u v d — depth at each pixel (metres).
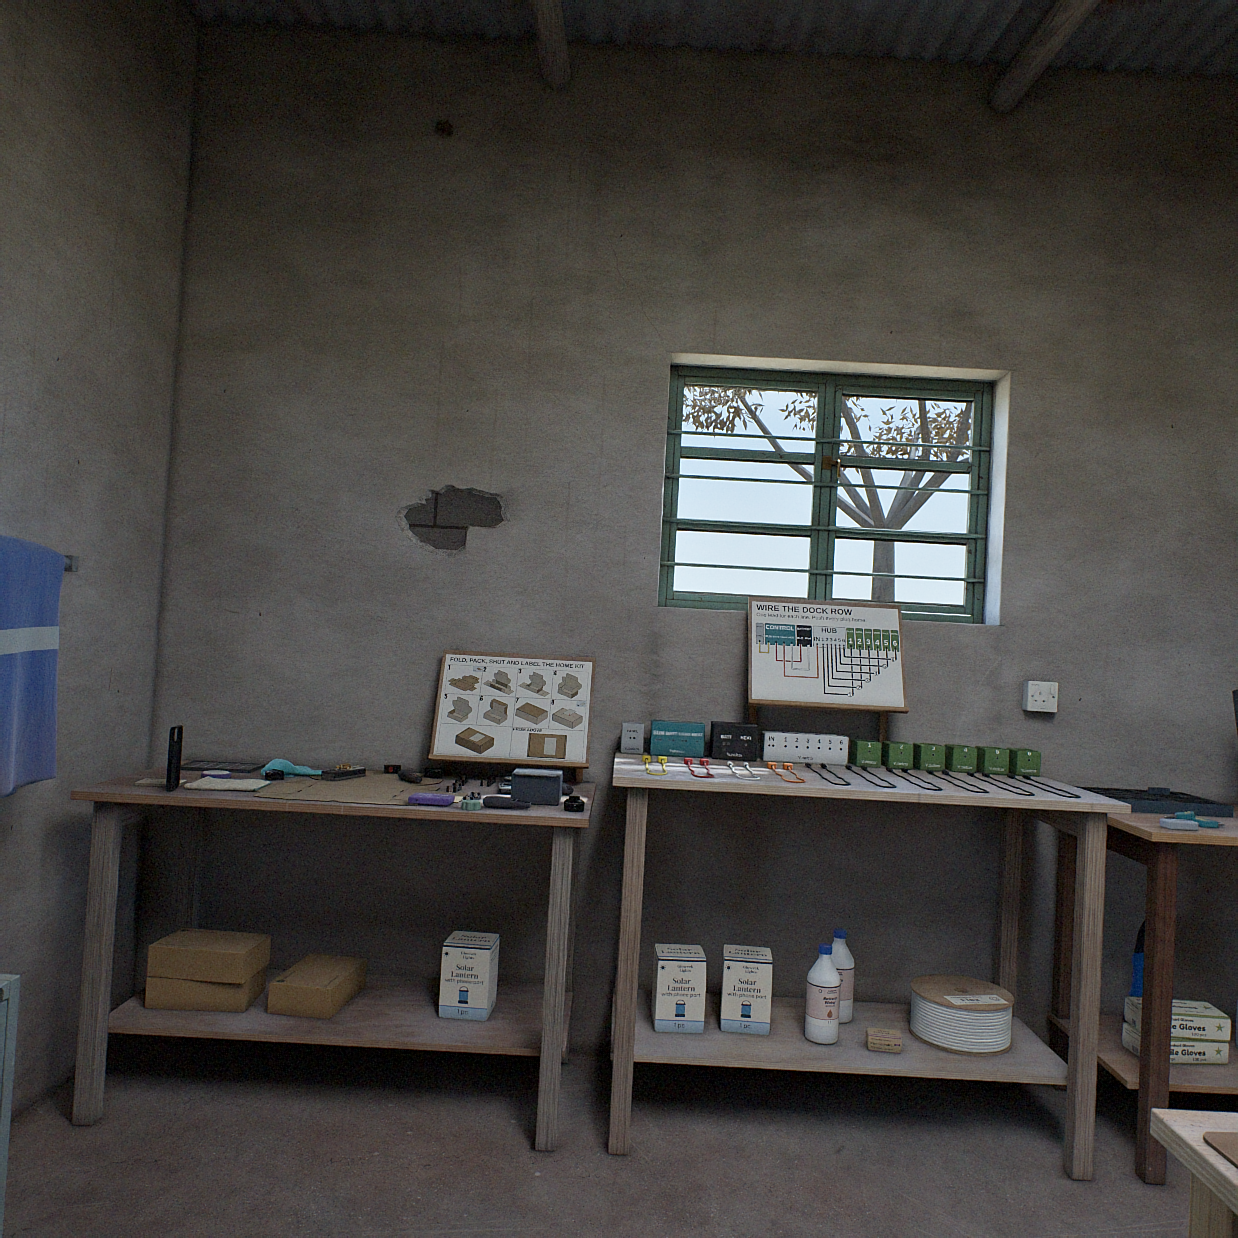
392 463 2.938
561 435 2.942
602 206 2.956
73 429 2.424
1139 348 2.947
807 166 2.961
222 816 2.908
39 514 2.304
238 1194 2.084
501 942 2.898
